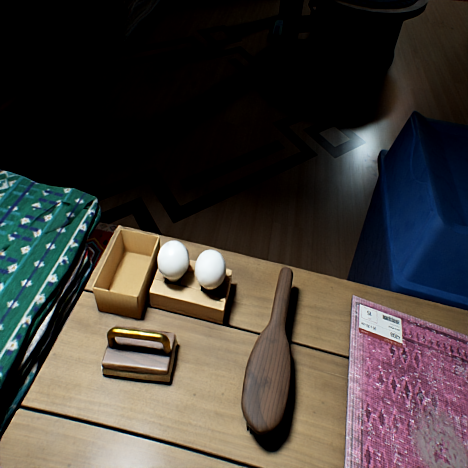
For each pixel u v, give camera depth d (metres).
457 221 0.851
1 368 0.620
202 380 0.601
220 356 0.629
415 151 1.019
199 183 2.183
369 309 0.706
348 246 1.973
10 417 0.661
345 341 0.671
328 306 0.715
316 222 2.067
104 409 0.562
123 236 0.724
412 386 0.620
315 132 2.657
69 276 0.773
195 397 0.583
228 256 0.770
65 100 2.596
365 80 3.256
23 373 0.671
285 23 3.184
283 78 3.146
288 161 2.406
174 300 0.651
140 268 0.725
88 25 3.093
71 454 0.523
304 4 4.364
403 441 0.564
